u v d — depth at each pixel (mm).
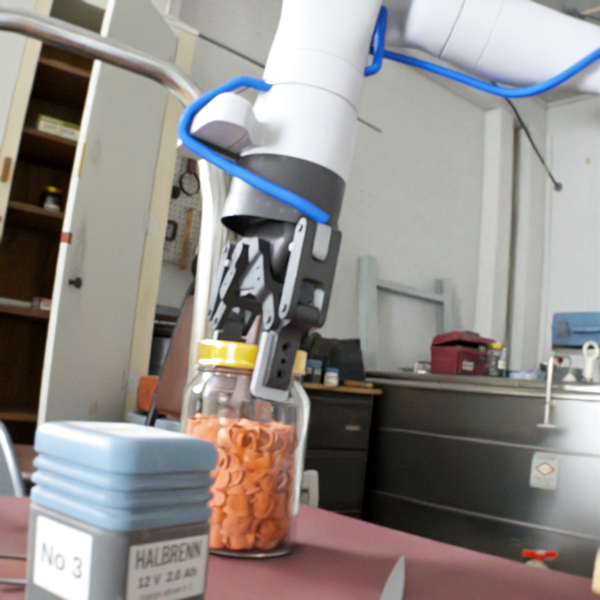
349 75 444
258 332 1492
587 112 4434
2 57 1928
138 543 187
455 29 459
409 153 3876
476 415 2441
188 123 426
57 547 192
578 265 4347
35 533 199
